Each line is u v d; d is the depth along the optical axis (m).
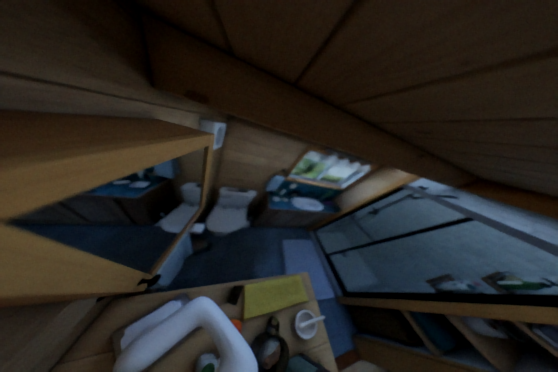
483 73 0.119
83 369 0.327
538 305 0.546
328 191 1.861
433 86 0.155
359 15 0.104
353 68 0.170
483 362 0.645
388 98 0.215
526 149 0.235
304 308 0.586
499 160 0.344
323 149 1.212
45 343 0.273
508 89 0.126
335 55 0.157
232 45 0.209
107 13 0.165
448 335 0.780
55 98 0.154
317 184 1.655
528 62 0.099
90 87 0.178
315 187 1.731
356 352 0.969
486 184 0.771
